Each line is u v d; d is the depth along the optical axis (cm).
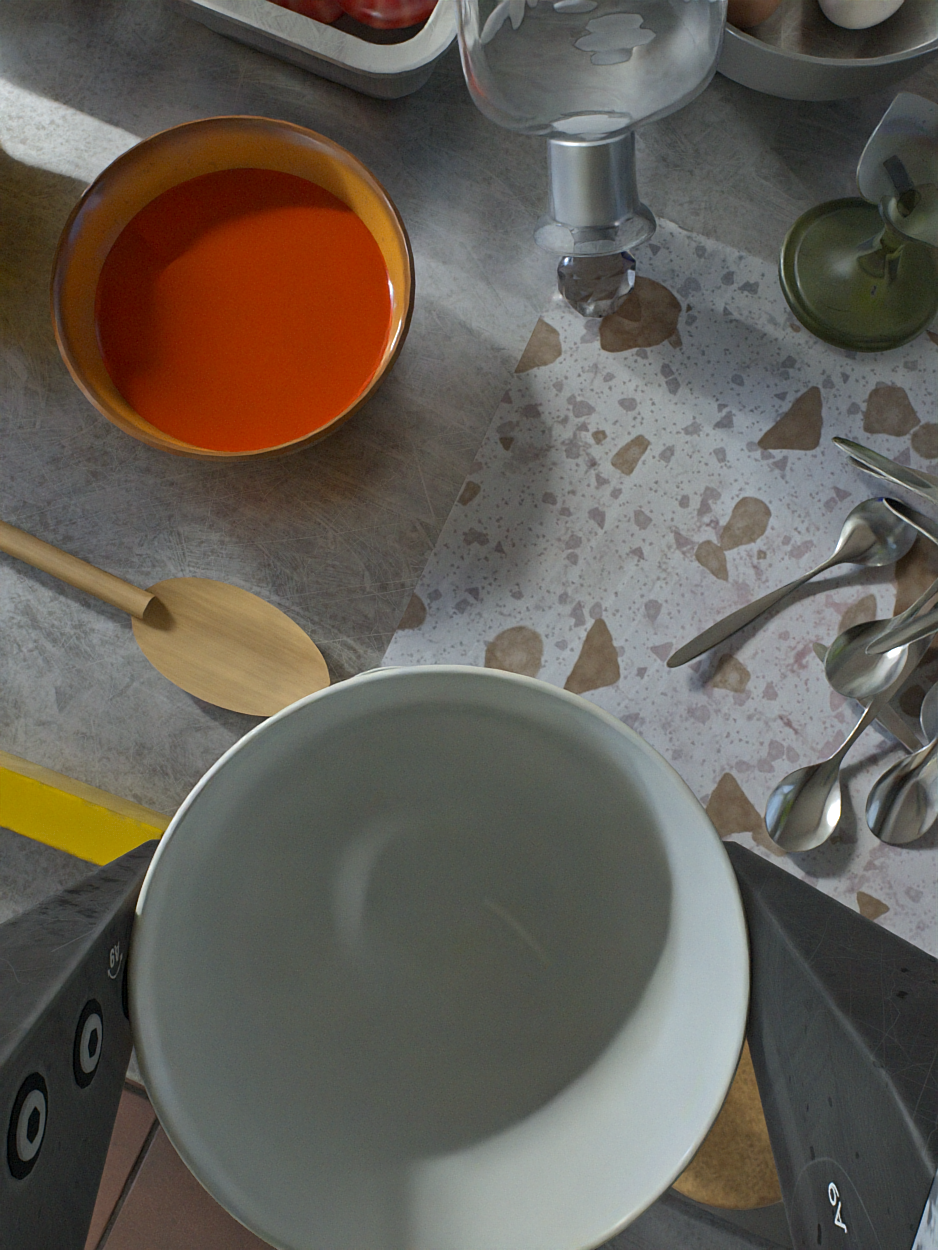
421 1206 12.4
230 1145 11.8
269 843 14.5
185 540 46.6
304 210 45.0
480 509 46.6
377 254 44.7
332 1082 14.2
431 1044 15.4
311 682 44.7
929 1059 8.5
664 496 46.7
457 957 16.1
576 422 47.1
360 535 46.6
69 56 49.4
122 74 49.3
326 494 46.9
